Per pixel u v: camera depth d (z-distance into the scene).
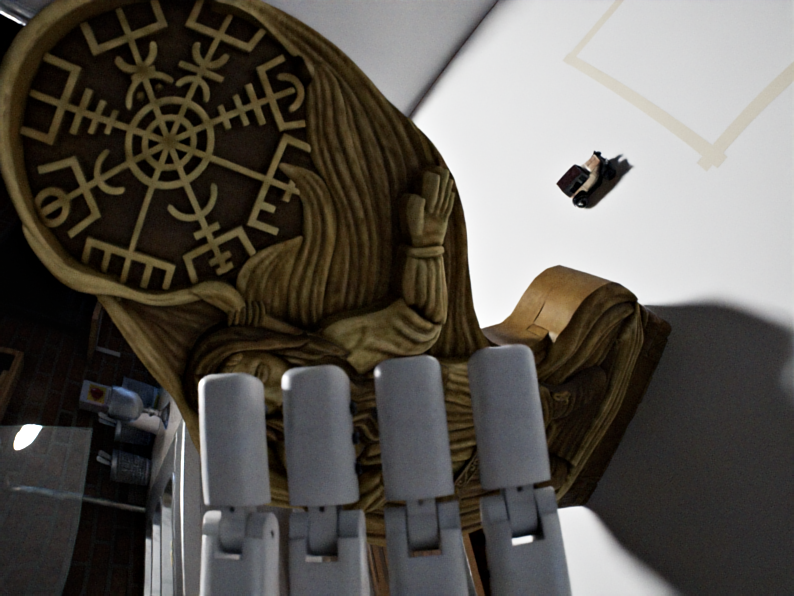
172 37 0.124
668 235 0.302
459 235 0.198
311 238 0.167
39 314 1.240
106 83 0.118
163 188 0.135
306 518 0.086
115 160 0.128
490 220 0.481
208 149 0.139
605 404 0.263
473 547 1.269
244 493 0.085
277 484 0.191
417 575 0.075
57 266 0.117
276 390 0.161
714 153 0.277
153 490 1.092
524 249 0.428
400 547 0.079
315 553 0.083
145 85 0.122
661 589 0.226
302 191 0.161
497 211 0.476
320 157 0.160
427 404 0.089
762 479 0.202
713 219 0.271
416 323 0.184
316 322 0.177
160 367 0.152
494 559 0.077
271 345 0.158
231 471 0.087
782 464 0.196
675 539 0.232
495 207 0.480
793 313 0.211
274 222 0.162
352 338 0.173
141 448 1.350
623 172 0.350
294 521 0.085
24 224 0.110
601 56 0.396
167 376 0.154
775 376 0.212
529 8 0.519
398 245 0.185
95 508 1.129
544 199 0.422
